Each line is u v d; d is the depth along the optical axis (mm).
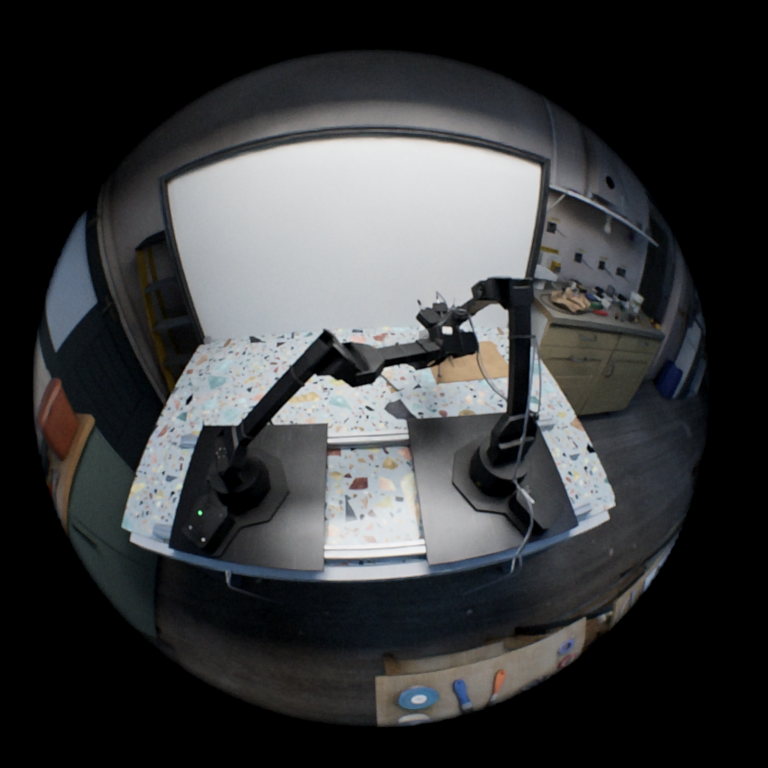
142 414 1661
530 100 618
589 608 663
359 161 693
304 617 987
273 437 707
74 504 483
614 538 1084
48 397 437
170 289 1442
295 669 758
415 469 639
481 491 579
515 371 475
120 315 1363
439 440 696
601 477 604
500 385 889
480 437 687
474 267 968
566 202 1103
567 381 1418
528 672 299
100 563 498
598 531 1157
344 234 871
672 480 1201
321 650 860
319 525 541
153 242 1080
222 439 527
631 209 960
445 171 718
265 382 913
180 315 1583
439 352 571
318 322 1107
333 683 713
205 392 881
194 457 649
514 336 453
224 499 530
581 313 1149
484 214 821
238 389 890
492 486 546
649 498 1190
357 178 735
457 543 504
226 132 832
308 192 755
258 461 560
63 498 394
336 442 706
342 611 1023
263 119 825
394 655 846
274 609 1002
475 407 822
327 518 588
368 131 598
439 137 624
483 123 856
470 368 946
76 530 423
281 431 721
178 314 1576
